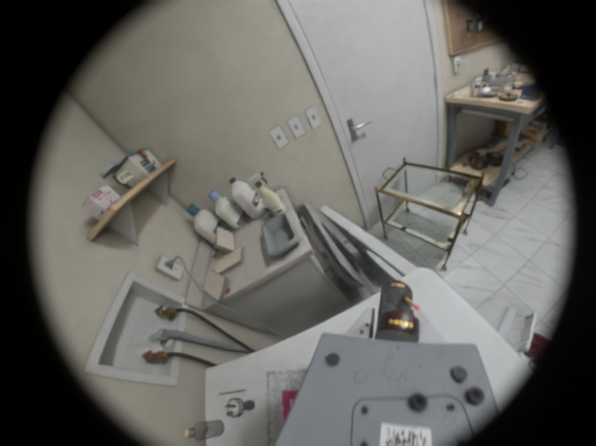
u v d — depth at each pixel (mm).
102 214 399
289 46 652
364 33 672
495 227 1028
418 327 81
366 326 108
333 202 1321
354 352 71
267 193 798
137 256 547
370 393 51
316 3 546
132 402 271
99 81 467
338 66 762
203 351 577
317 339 362
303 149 1005
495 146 1248
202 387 471
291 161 1030
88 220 414
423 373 51
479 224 1117
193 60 577
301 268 713
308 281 793
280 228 811
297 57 693
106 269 412
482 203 1200
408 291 116
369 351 69
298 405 54
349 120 963
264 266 693
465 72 901
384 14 617
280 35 612
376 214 1561
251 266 731
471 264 988
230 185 1006
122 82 515
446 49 777
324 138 997
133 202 638
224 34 549
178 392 392
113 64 455
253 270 708
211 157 874
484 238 1035
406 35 702
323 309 1061
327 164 1111
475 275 932
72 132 427
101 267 399
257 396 318
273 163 1005
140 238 597
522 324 609
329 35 655
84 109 499
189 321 609
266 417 275
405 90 921
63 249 308
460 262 1040
